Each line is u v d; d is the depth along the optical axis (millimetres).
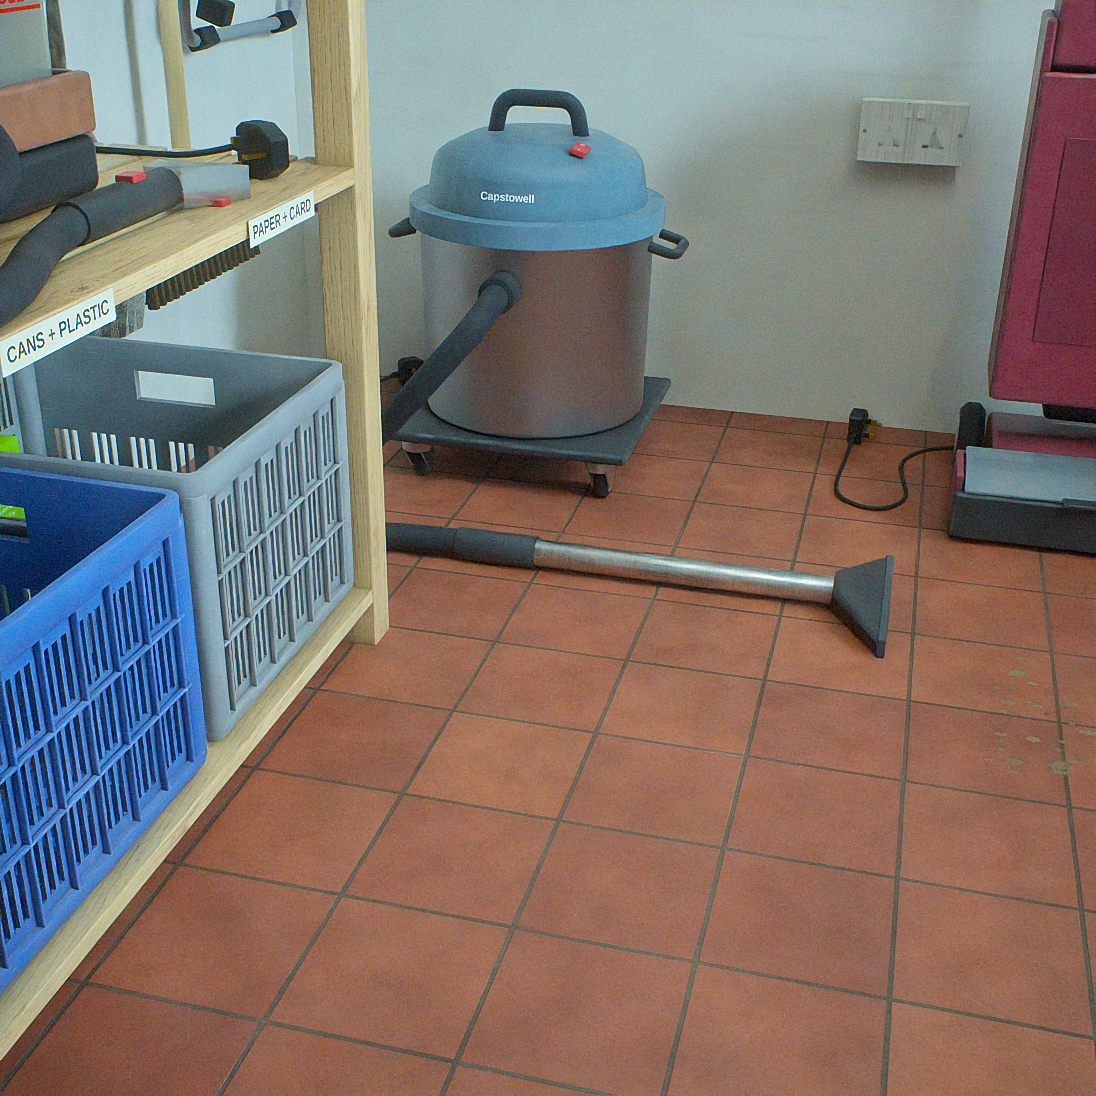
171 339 1958
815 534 1855
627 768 1366
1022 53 1954
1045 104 1674
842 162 2074
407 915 1170
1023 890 1210
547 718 1444
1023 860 1247
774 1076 1020
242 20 2045
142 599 1087
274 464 1305
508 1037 1050
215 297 2067
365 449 1473
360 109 1343
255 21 2008
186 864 1225
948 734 1428
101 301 951
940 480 2026
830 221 2113
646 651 1571
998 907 1190
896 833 1279
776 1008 1080
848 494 1976
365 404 1452
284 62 2192
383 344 2383
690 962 1124
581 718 1445
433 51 2159
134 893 1103
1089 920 1177
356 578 1542
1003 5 1936
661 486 1992
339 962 1119
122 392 1499
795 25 2013
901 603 1683
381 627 1581
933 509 1933
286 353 2330
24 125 1117
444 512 1901
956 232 2073
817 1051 1042
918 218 2079
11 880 976
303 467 1354
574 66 2115
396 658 1549
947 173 2043
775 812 1305
